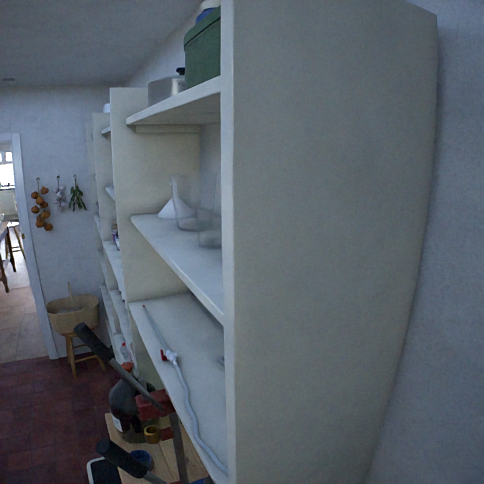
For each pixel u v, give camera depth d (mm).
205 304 511
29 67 1679
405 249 417
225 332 342
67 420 2084
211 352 862
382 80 332
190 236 825
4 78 1858
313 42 284
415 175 392
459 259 407
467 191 386
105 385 2493
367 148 344
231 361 339
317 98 301
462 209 396
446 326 431
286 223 319
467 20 337
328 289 368
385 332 444
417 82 358
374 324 426
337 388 428
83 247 2697
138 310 1078
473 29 333
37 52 1416
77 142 2478
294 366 376
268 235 313
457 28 351
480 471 377
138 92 980
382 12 312
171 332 954
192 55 470
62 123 2389
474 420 391
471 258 391
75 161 2507
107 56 1643
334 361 407
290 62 279
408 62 344
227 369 352
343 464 507
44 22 1051
